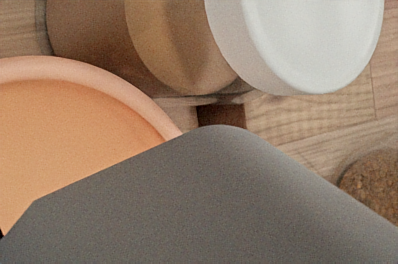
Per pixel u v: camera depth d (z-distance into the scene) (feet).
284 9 0.797
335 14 0.840
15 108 0.888
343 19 0.847
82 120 0.917
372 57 1.277
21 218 0.209
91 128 0.925
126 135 0.923
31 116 0.904
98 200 0.190
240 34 0.781
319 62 0.826
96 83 0.826
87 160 0.950
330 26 0.836
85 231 0.174
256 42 0.775
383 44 1.293
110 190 0.193
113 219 0.172
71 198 0.203
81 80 0.817
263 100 1.140
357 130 1.256
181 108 1.141
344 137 1.238
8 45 0.986
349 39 0.853
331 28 0.837
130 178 0.194
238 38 0.785
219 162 0.172
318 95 1.205
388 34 1.301
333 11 0.838
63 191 0.213
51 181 0.951
